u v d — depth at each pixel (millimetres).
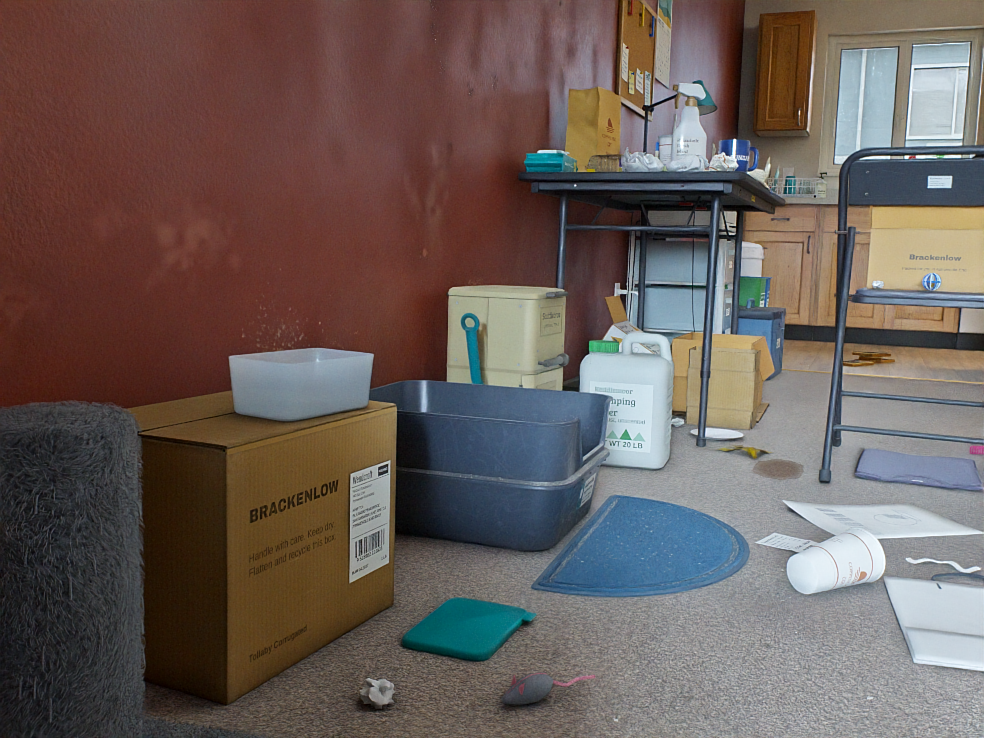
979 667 1227
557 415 1985
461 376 2188
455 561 1604
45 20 1161
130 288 1325
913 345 6008
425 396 2083
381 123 1956
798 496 2111
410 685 1143
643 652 1257
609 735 1037
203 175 1452
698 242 5573
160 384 1396
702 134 2604
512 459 1628
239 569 1078
